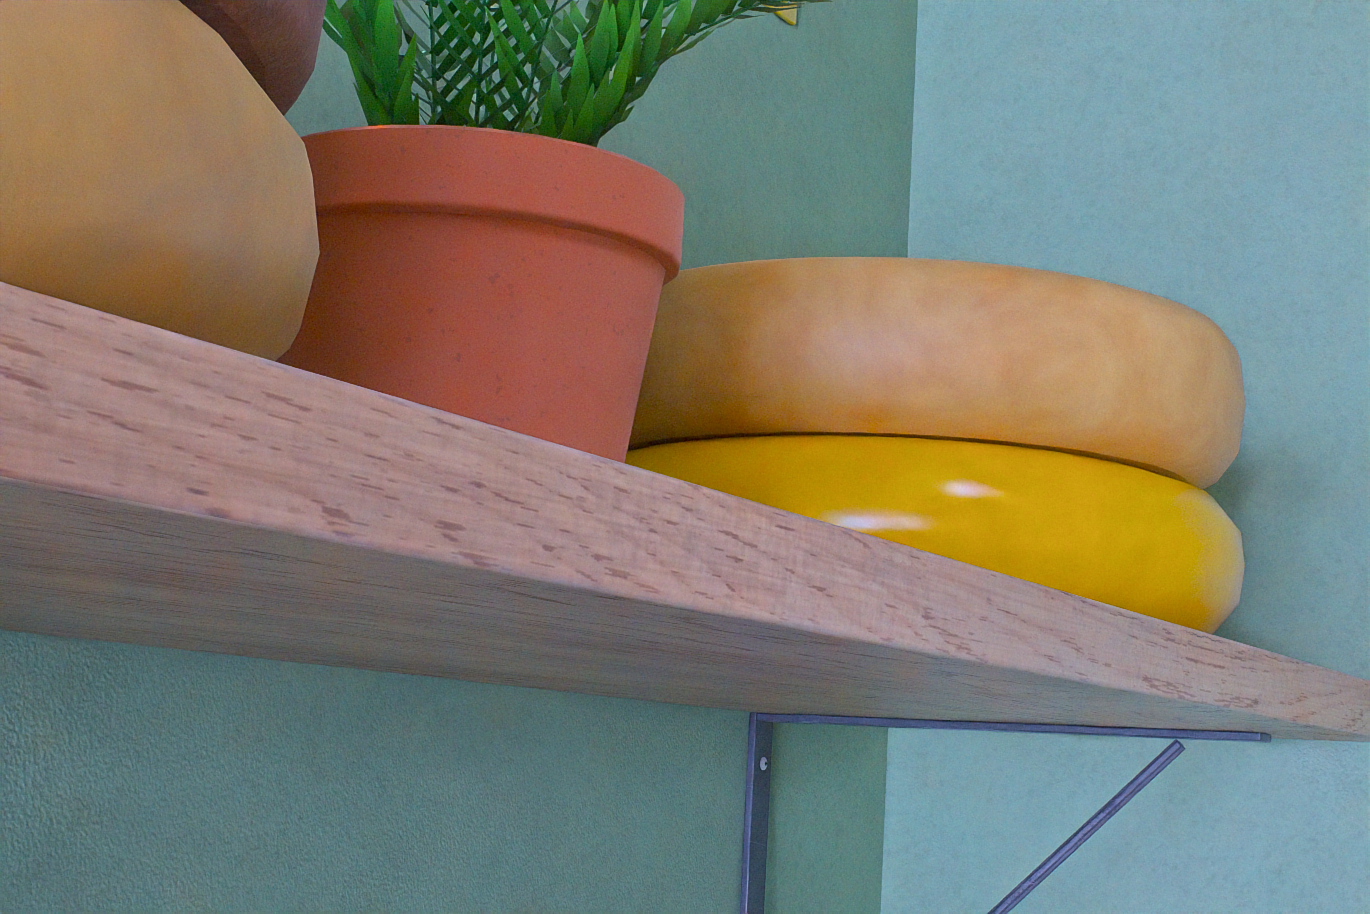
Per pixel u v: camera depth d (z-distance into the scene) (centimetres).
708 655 72.7
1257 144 146.4
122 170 37.2
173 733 89.9
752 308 93.0
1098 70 152.4
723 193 132.8
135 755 87.9
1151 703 91.3
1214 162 147.6
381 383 72.1
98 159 36.7
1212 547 95.8
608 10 76.4
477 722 108.9
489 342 72.0
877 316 91.3
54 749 84.1
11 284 36.9
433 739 105.7
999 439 93.1
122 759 87.3
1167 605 94.5
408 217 71.9
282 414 39.5
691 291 94.9
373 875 101.4
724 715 131.6
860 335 91.2
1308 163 144.6
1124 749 144.7
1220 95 148.1
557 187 72.3
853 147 149.4
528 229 72.3
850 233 148.7
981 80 156.5
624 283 74.9
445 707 106.6
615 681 98.5
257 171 41.1
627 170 74.0
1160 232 148.6
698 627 59.0
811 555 58.5
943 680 81.1
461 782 107.6
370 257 72.3
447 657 84.1
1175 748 122.5
